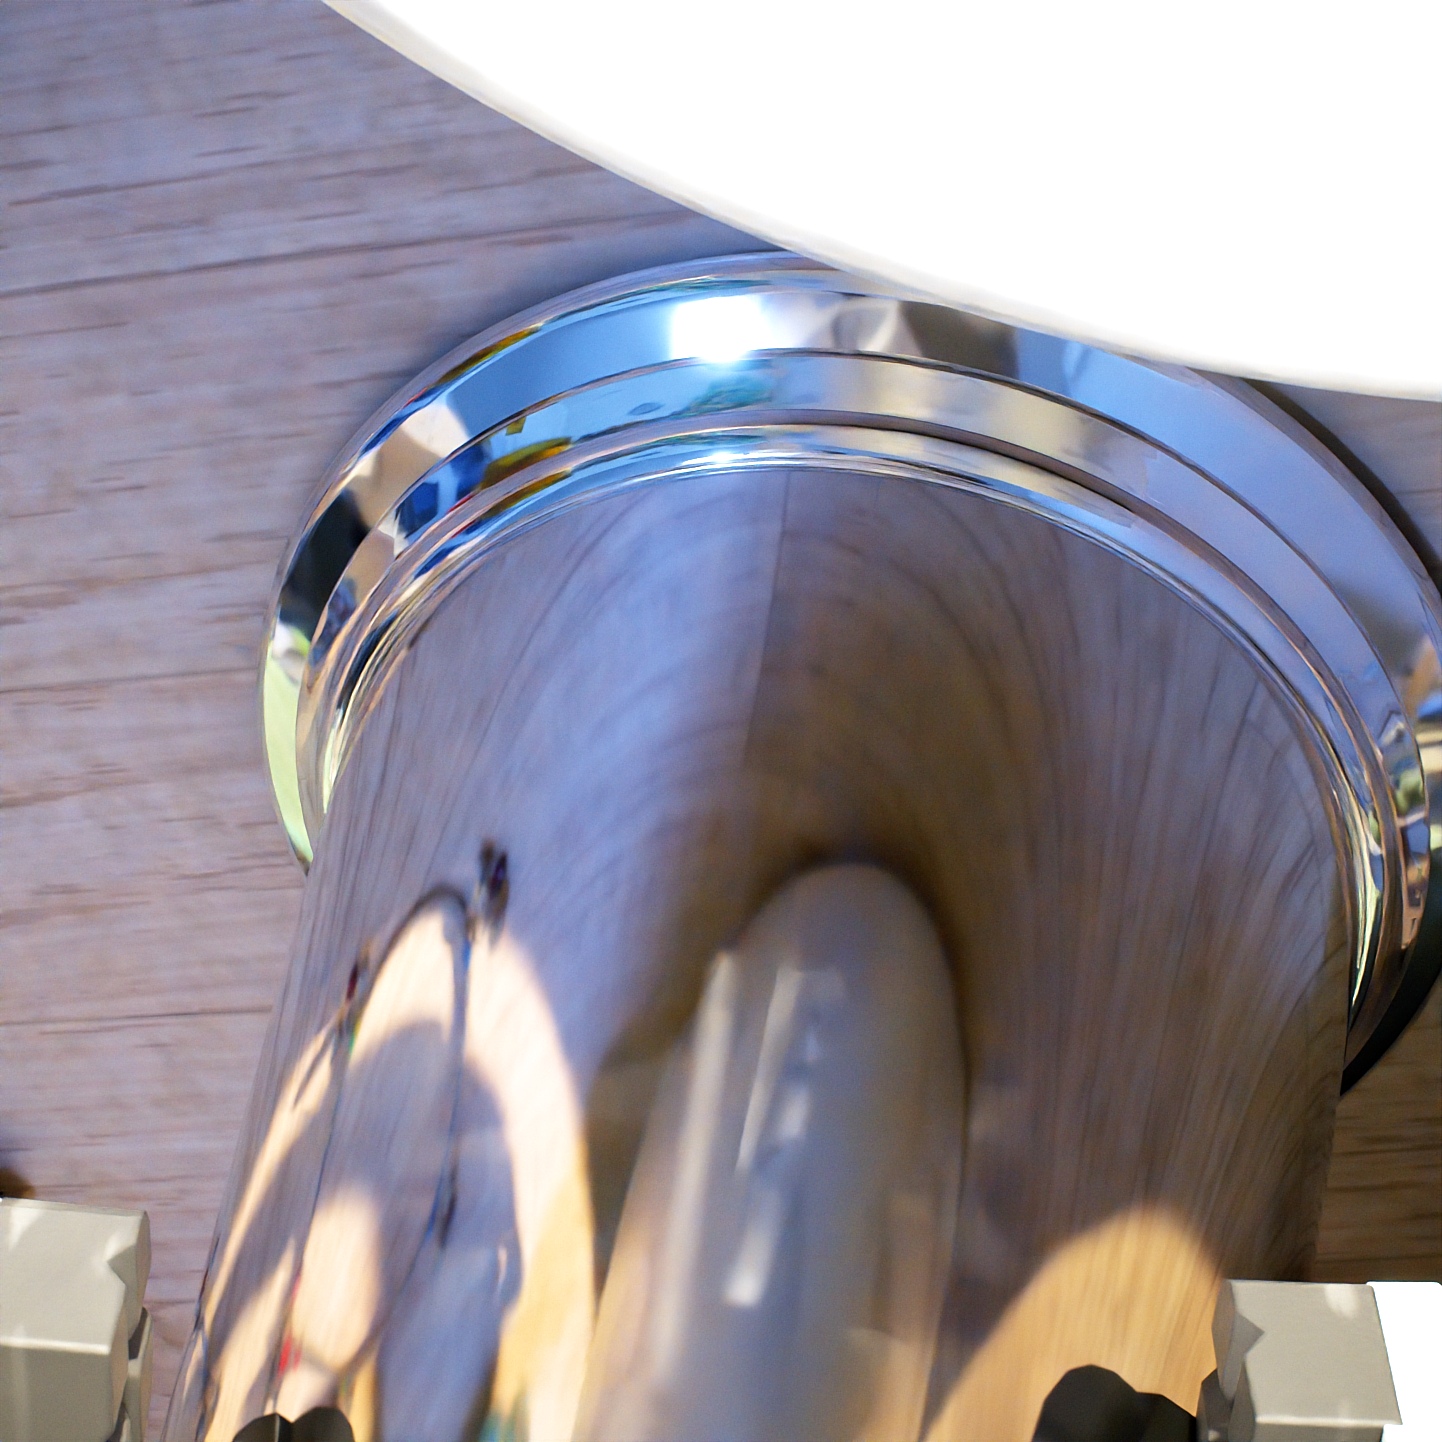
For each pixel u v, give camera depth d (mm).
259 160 296
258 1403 235
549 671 276
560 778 266
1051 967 254
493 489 297
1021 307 199
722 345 291
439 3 194
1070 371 288
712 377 290
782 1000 246
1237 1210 257
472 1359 226
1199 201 205
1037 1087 247
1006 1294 234
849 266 199
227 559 324
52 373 314
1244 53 217
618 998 247
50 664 335
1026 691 271
